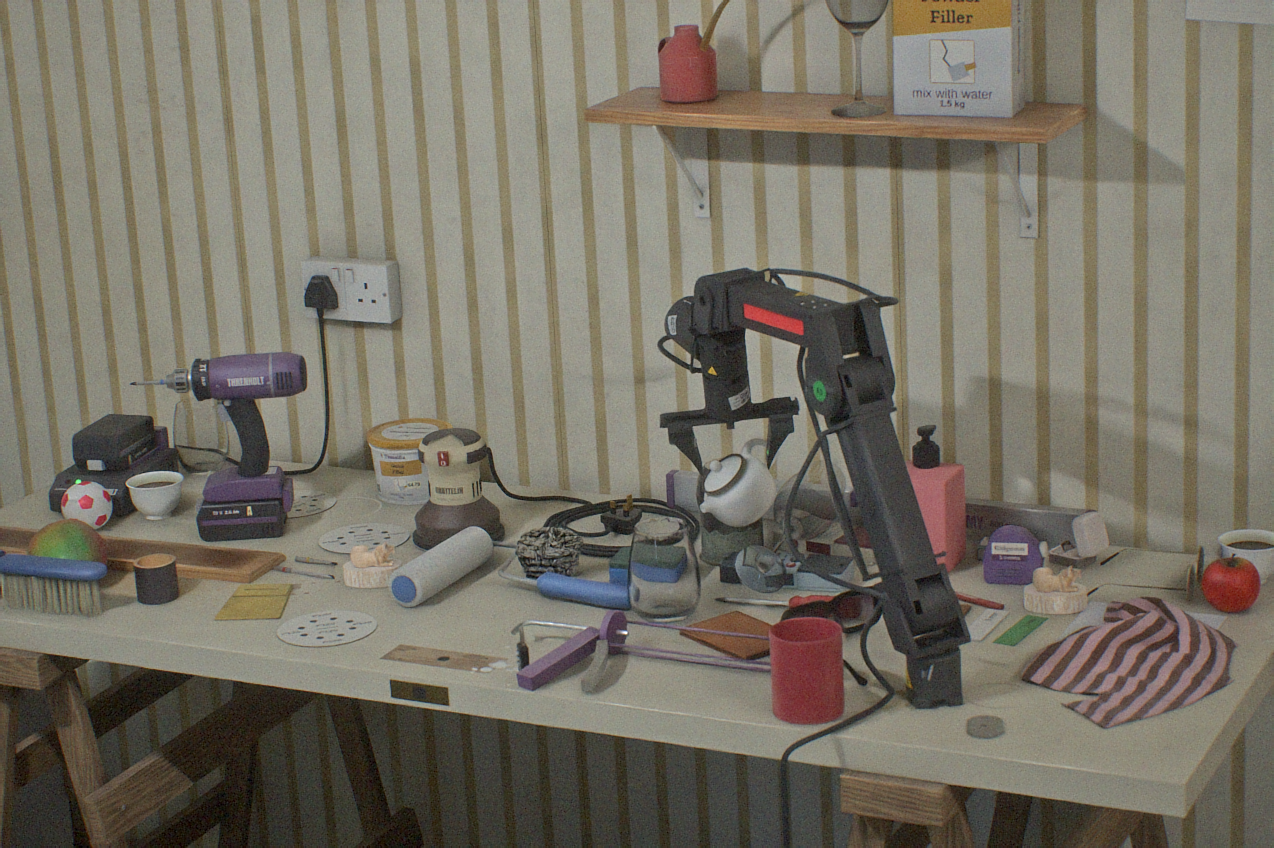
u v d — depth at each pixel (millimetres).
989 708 3002
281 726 4239
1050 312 3480
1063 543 3442
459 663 3218
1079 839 3217
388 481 3808
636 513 3648
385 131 3847
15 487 4344
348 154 3885
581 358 3809
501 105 3752
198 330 4093
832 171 3559
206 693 4288
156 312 4119
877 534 3022
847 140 3537
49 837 4230
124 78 4023
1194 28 3294
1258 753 3524
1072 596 3260
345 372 3995
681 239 3686
